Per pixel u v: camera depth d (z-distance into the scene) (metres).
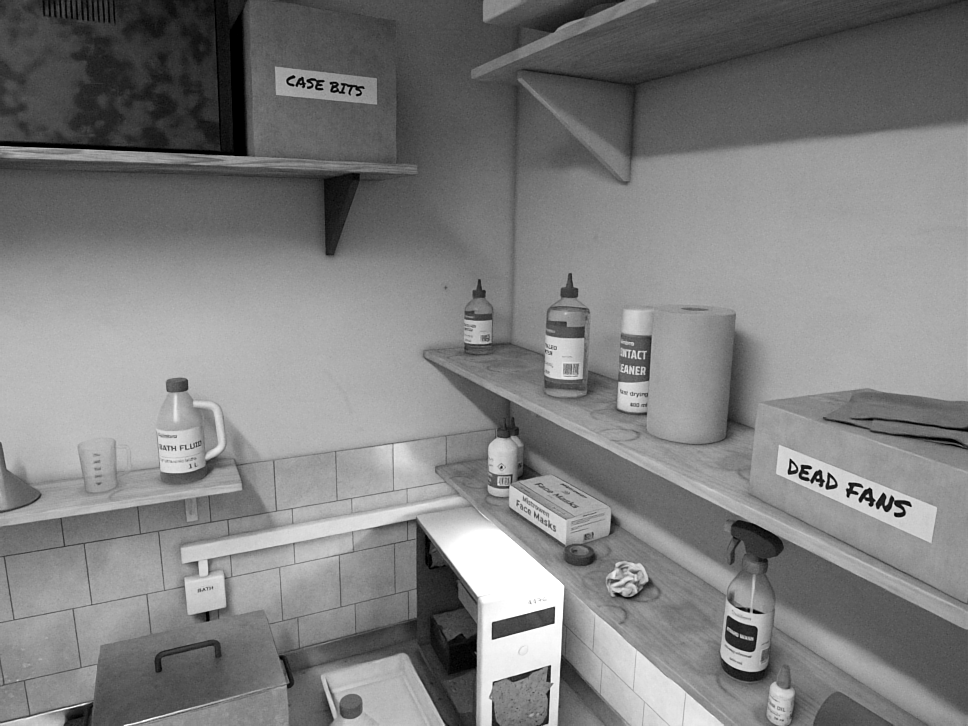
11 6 1.013
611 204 1.380
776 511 0.761
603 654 1.502
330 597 1.688
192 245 1.408
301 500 1.608
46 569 1.373
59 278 1.304
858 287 0.902
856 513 0.669
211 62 1.164
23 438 1.322
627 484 1.398
